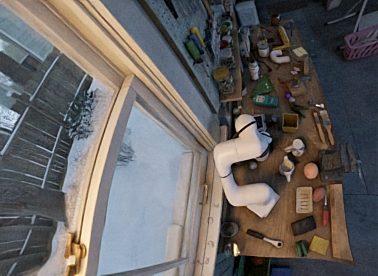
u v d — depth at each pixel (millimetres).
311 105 890
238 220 858
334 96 1627
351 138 1397
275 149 913
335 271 1090
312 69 967
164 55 435
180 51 516
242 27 1424
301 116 905
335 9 2047
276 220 772
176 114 565
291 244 689
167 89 481
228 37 914
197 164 766
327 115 814
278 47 1124
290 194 789
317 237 633
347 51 1618
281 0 2672
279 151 898
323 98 870
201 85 659
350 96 1533
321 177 729
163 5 425
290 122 908
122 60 363
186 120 603
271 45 1200
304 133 864
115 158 353
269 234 760
